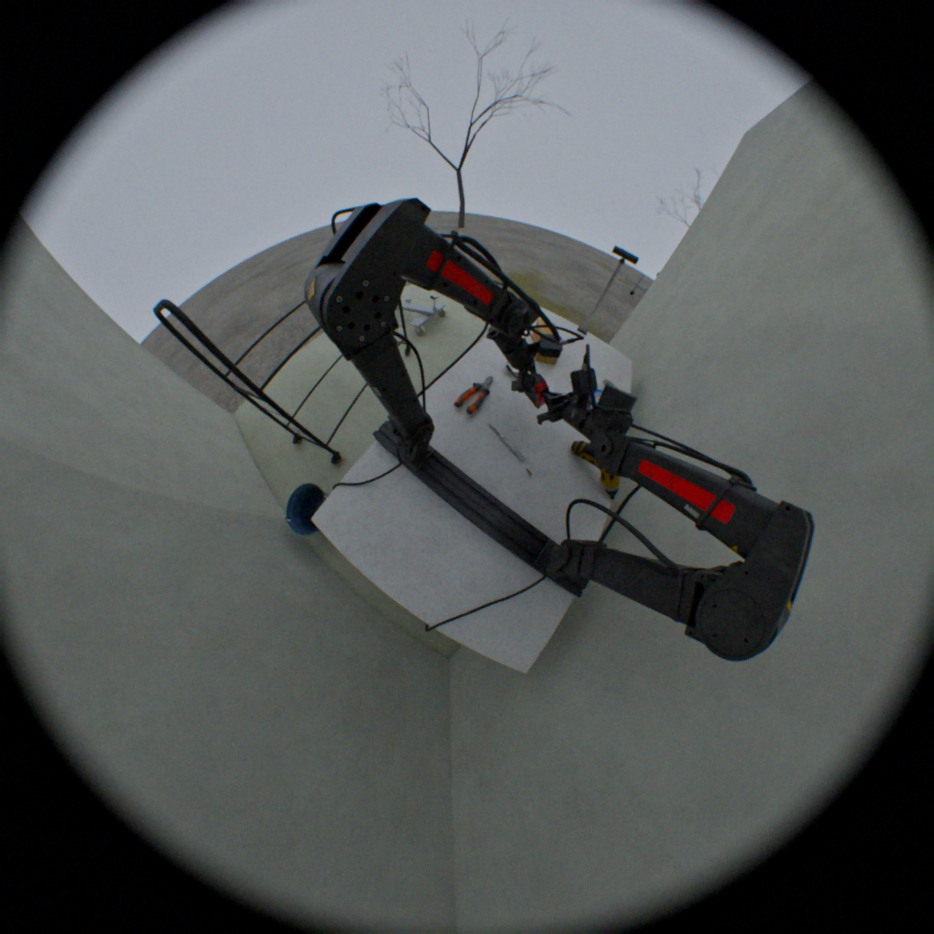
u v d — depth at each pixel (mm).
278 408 645
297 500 937
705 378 365
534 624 352
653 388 678
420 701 423
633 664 184
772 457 126
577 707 189
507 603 374
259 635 280
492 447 532
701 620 59
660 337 746
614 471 229
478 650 321
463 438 535
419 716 348
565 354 749
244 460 1021
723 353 295
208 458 632
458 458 511
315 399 1445
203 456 597
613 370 758
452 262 136
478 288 184
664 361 647
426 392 590
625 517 510
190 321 192
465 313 2120
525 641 333
